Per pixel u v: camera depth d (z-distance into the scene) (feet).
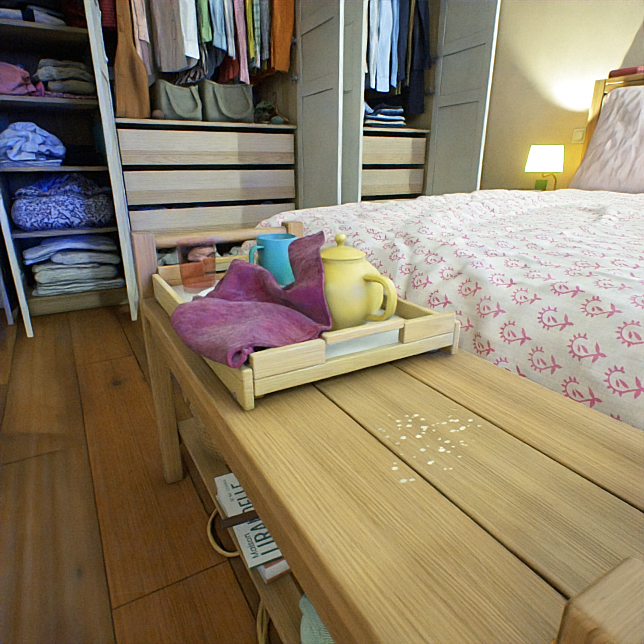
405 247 3.381
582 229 3.258
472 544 1.069
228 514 2.386
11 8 6.181
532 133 9.726
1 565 2.762
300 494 1.229
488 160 10.807
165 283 2.675
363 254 2.103
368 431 1.529
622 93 7.461
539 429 1.526
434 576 0.987
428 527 1.119
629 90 7.389
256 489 1.492
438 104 9.550
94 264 7.488
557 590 0.964
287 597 2.055
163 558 2.810
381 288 2.122
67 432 4.113
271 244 2.820
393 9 8.736
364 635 0.899
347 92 7.284
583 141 8.810
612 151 7.267
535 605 0.922
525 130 9.854
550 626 0.881
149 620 2.431
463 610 0.912
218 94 7.752
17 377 5.156
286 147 8.463
